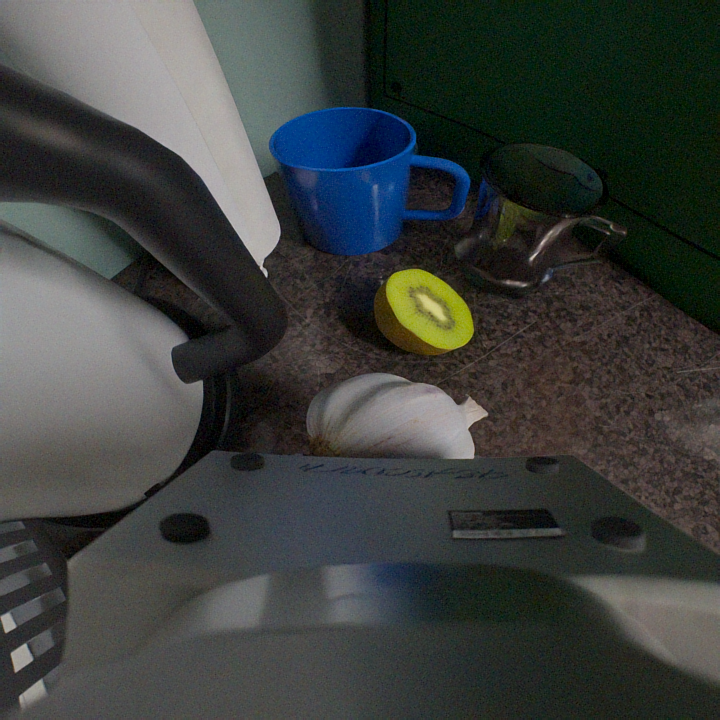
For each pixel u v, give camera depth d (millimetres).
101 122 61
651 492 203
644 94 178
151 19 89
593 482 57
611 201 240
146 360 160
